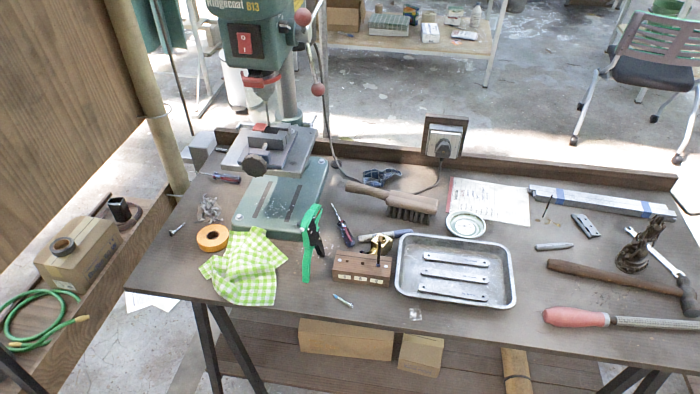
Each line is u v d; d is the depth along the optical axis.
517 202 1.164
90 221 1.309
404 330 0.896
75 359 1.182
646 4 4.602
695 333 0.888
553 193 1.164
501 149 2.703
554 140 2.779
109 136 1.212
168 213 1.569
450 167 1.264
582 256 1.033
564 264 0.981
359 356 1.431
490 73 3.435
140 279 0.972
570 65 3.548
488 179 1.235
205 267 0.989
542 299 0.944
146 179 2.463
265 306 0.924
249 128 1.052
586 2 4.523
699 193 2.423
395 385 1.375
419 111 3.016
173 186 1.521
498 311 0.921
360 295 0.947
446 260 1.008
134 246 1.388
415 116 2.969
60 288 1.268
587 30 4.079
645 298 0.948
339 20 3.262
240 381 1.628
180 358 1.691
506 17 4.297
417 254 1.030
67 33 1.027
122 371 1.651
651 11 3.248
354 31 3.338
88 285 1.250
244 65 0.826
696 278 0.989
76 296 1.246
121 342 1.738
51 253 1.219
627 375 1.003
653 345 0.868
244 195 1.126
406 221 1.111
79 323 1.181
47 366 1.086
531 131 2.851
